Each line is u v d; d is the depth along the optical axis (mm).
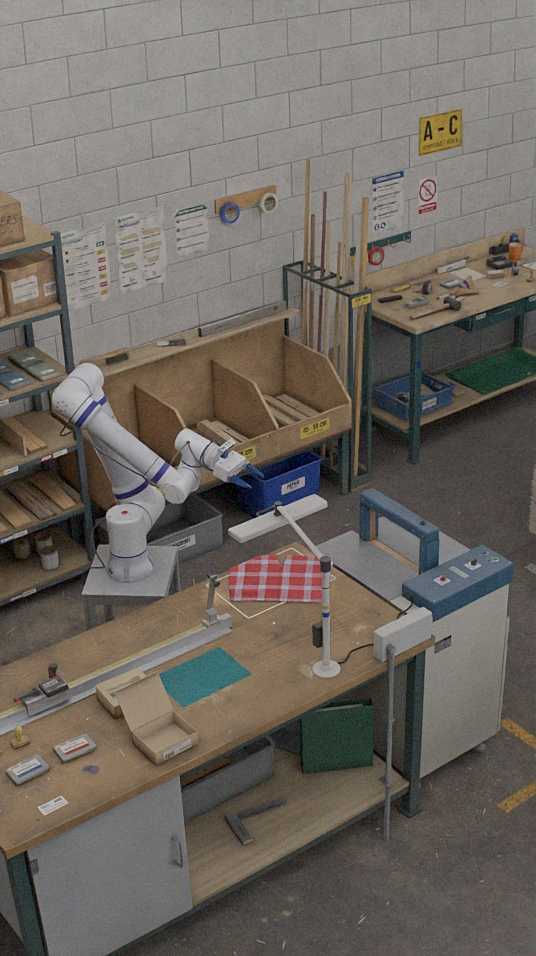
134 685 4336
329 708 5064
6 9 5766
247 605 5003
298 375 7489
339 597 5025
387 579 5119
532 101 8019
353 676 4596
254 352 7421
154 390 7101
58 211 6352
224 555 6966
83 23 6024
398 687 5131
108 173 6435
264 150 6948
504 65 7756
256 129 6863
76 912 4241
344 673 4613
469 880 4883
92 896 4256
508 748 5535
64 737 4365
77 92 6154
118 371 6720
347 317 7180
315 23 6814
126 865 4296
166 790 4267
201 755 4266
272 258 7272
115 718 4439
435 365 8416
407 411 7780
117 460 5422
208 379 7297
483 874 4906
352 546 5338
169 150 6594
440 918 4725
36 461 6274
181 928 4737
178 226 6811
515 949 4572
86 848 4148
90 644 4821
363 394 7970
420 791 5331
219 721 4412
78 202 6399
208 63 6524
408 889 4861
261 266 7248
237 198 6945
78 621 6487
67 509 6495
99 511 7235
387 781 4932
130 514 5376
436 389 8063
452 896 4817
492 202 8152
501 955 4552
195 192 6791
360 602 4990
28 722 4432
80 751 4275
